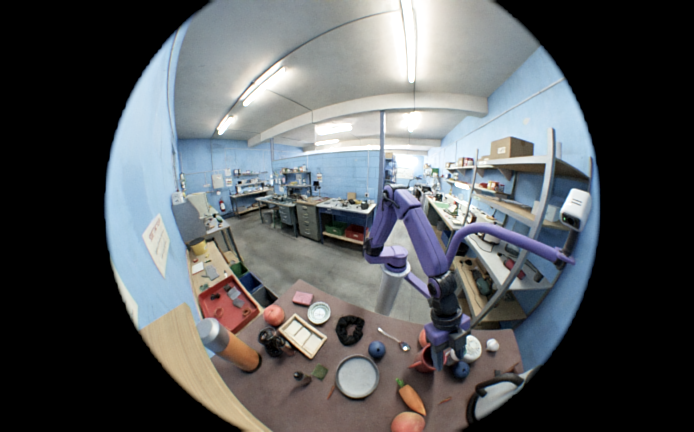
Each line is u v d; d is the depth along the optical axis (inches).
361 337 12.83
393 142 178.92
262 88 45.95
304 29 19.92
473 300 26.09
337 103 80.10
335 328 13.98
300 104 76.15
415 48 26.52
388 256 21.35
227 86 36.03
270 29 16.12
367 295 52.58
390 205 14.05
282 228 116.21
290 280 58.58
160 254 7.58
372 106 71.48
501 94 27.61
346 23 19.01
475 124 59.20
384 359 9.74
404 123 113.09
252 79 38.88
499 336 7.05
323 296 19.71
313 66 40.42
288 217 97.37
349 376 7.76
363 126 133.01
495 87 28.82
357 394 5.67
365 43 28.24
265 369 6.84
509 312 16.45
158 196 12.30
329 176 102.34
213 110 50.42
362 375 7.87
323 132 147.15
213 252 32.35
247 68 30.50
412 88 54.82
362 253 85.47
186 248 27.15
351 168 92.46
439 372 6.55
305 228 97.29
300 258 77.32
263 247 84.33
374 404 4.52
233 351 5.08
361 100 72.87
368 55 34.69
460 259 46.53
